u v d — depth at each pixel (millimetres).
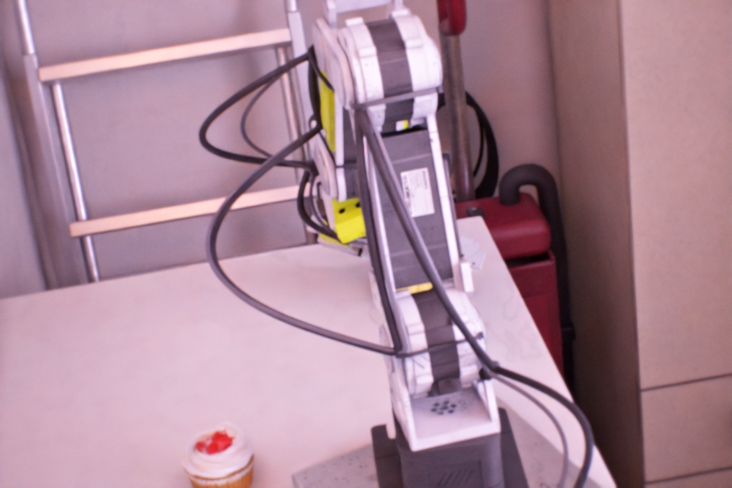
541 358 1605
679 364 2400
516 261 2526
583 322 2737
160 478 1498
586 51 2373
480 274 1778
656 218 2285
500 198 2472
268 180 2653
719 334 2387
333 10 1329
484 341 1330
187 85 2560
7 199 2247
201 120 2589
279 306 1768
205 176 2633
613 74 2236
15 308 1840
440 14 2381
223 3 2509
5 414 1634
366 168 1258
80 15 2485
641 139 2226
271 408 1583
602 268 2518
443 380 1316
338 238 1621
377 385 1597
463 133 2465
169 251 2683
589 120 2431
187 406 1605
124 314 1795
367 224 1262
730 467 2504
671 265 2323
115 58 2378
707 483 2506
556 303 2455
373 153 1234
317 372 1633
